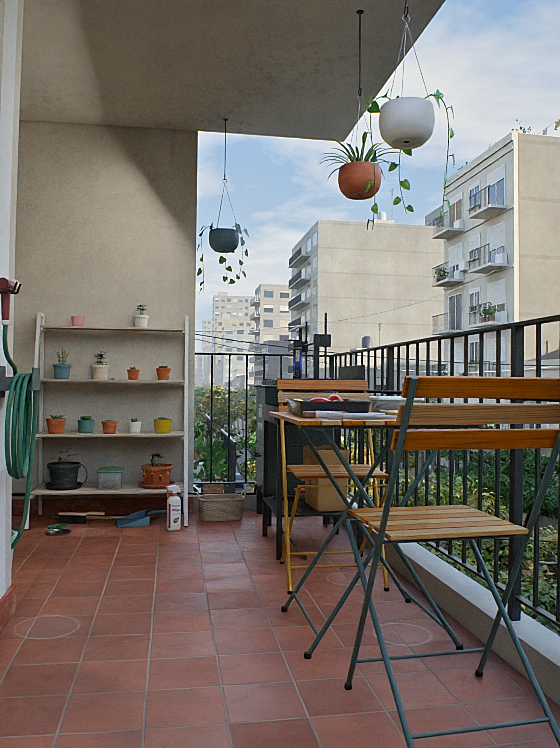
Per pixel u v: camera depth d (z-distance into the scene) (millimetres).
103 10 2754
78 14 2783
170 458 4075
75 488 3709
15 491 3913
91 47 3070
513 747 1429
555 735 1407
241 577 2724
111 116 3892
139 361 4049
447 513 1753
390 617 2263
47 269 3959
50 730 1483
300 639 2060
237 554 3093
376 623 1569
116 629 2121
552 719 1430
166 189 4088
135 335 4046
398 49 3072
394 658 1701
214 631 2119
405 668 1848
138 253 4054
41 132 3960
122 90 3539
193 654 1934
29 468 2210
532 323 1872
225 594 2499
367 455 3489
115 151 4036
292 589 2570
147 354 4058
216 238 3843
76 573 2741
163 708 1602
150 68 3285
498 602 1665
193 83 3455
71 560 2941
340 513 3057
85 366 3992
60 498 3958
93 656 1904
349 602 2419
